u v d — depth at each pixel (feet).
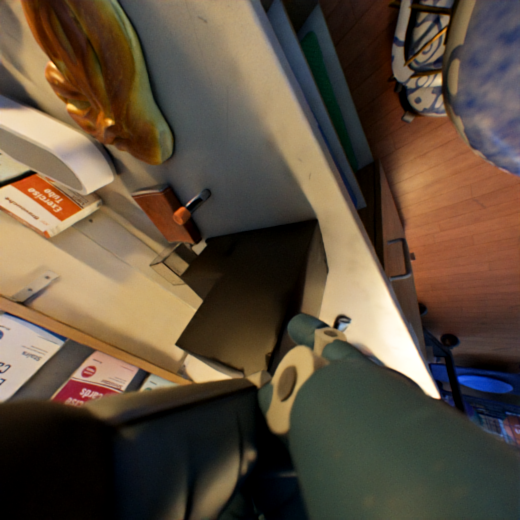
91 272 1.421
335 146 1.559
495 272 3.267
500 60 0.438
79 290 1.355
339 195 0.673
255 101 0.555
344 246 0.839
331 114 2.088
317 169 0.634
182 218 0.746
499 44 0.425
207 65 0.534
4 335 1.014
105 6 0.468
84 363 1.207
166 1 0.468
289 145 0.610
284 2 1.231
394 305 1.017
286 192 0.744
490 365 5.340
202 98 0.603
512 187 2.367
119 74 0.537
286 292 0.551
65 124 0.875
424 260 3.616
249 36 0.459
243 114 0.593
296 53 1.245
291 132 0.580
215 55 0.510
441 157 2.408
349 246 0.828
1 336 1.006
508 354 4.712
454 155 2.348
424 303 4.483
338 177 0.671
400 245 2.242
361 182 2.252
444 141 2.288
